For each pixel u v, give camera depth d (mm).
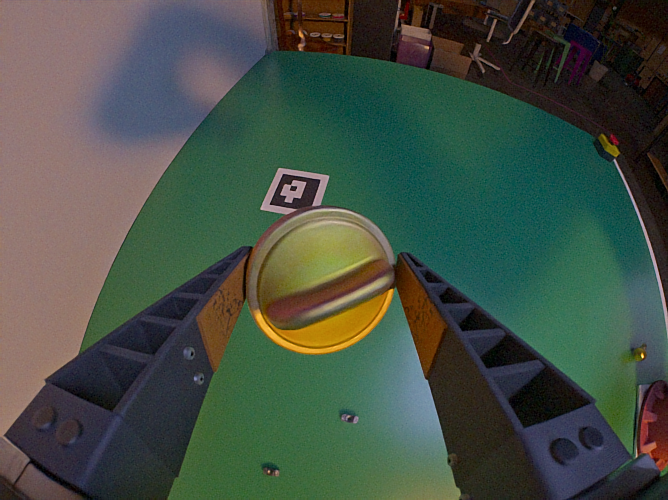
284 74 650
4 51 95
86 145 272
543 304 370
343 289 76
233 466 263
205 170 479
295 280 79
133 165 387
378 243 88
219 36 480
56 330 261
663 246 1290
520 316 362
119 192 370
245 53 616
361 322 92
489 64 2105
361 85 624
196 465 258
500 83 2082
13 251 182
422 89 632
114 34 233
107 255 369
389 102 589
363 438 290
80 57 199
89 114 258
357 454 280
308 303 73
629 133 2169
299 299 76
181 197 449
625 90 3431
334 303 73
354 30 1647
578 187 505
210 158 494
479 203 457
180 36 368
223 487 247
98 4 177
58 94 192
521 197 472
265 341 344
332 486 258
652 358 303
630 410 263
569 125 646
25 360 196
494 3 3329
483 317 56
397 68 685
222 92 589
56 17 133
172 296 57
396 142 520
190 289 64
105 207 345
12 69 115
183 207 439
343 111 564
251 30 591
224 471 259
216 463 263
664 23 2166
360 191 458
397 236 420
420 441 286
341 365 333
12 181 165
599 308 363
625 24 3520
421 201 453
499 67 2303
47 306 245
